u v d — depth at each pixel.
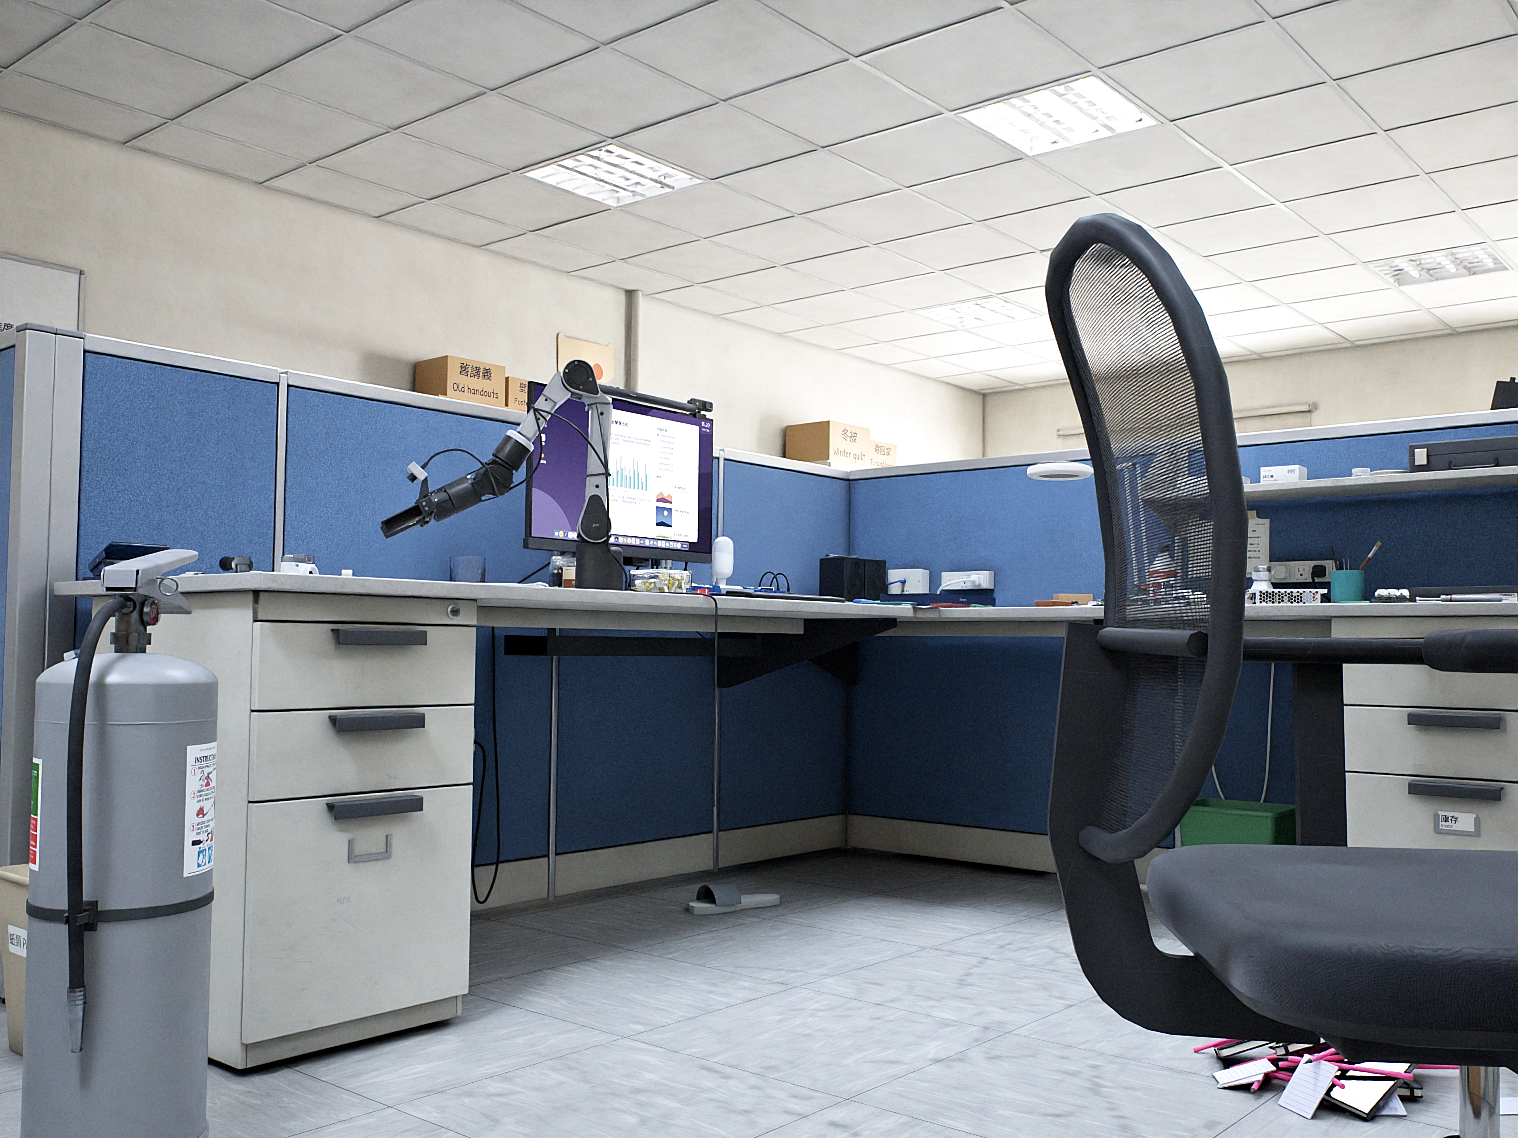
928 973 2.672
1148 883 1.220
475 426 3.157
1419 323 8.258
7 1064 2.035
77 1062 1.509
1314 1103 1.870
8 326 5.160
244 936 1.986
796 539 4.066
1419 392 8.613
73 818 1.476
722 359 8.311
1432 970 0.833
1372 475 3.158
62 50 4.644
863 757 4.194
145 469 2.562
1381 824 2.670
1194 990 1.065
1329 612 2.731
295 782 2.032
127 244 5.527
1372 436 3.265
